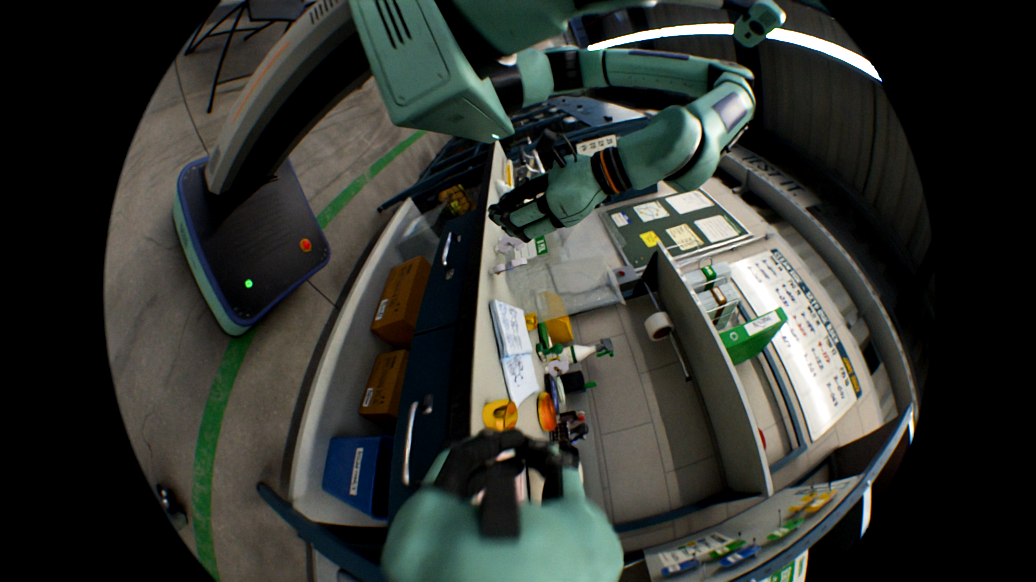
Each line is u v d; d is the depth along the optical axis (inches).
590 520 3.22
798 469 14.05
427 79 5.88
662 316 33.12
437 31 4.95
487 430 8.12
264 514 11.38
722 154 8.69
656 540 19.05
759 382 25.75
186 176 6.95
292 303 29.67
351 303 33.10
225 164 9.97
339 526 21.14
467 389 11.92
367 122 55.50
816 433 14.95
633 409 32.78
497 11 5.04
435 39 5.12
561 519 3.24
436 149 103.15
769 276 34.11
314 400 22.22
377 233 55.15
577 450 29.50
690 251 45.68
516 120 89.87
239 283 15.40
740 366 28.87
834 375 17.20
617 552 2.61
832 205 37.01
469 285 17.16
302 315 31.18
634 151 8.89
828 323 22.12
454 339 16.67
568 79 17.63
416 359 16.73
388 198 62.05
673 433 28.05
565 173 10.96
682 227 50.57
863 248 21.99
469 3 4.65
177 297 9.71
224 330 15.44
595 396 36.41
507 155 55.81
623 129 50.56
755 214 45.04
